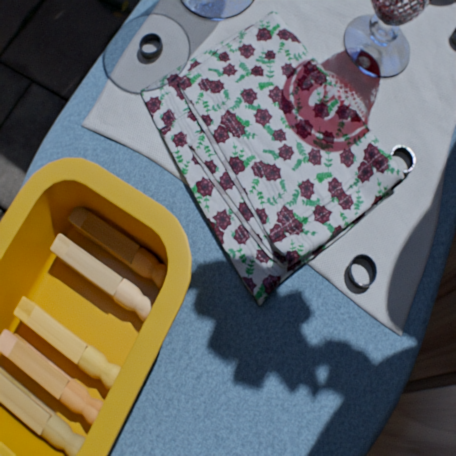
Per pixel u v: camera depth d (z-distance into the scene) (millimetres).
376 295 332
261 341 321
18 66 1479
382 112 385
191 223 350
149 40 406
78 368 308
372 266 335
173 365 315
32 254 309
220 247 344
